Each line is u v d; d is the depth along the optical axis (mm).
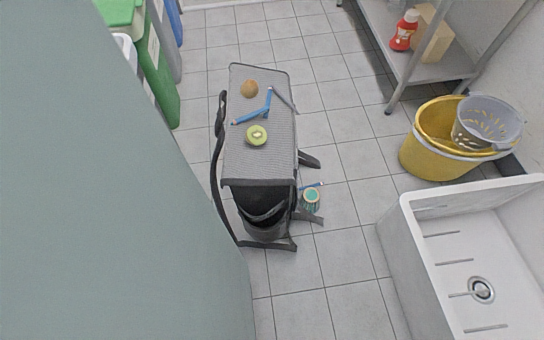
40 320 99
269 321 959
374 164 1252
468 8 1270
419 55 1070
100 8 891
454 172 1115
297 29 1745
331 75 1536
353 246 1077
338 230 1109
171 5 1512
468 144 1047
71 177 124
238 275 668
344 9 1834
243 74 836
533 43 1015
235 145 720
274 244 1059
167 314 210
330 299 988
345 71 1548
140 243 182
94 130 147
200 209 367
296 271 1038
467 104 1076
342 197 1178
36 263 100
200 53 1659
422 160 1110
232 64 846
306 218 1120
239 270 702
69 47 135
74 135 130
